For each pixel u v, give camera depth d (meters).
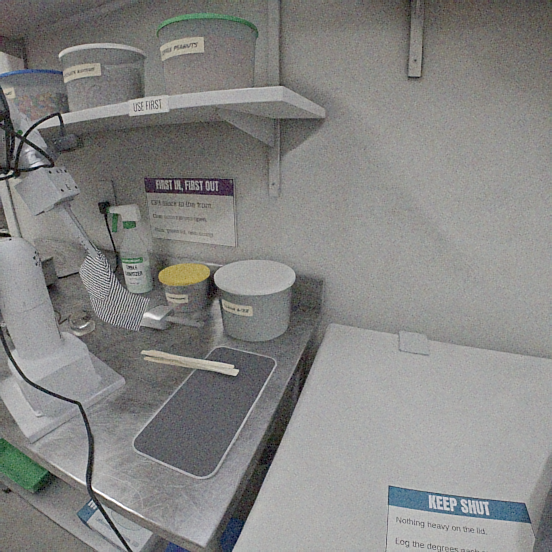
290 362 0.630
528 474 0.355
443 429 0.446
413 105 0.583
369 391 0.531
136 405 0.514
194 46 0.443
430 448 0.416
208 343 0.688
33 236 1.181
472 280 0.678
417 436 0.438
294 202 0.755
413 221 0.676
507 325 0.685
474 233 0.638
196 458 0.420
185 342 0.690
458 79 0.533
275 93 0.394
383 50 0.559
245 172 0.767
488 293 0.675
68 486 0.895
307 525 0.326
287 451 0.423
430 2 0.490
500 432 0.428
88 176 0.948
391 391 0.529
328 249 0.773
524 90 0.494
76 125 0.586
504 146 0.550
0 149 0.433
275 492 0.366
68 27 0.758
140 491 0.371
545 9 0.426
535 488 0.334
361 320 0.819
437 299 0.725
